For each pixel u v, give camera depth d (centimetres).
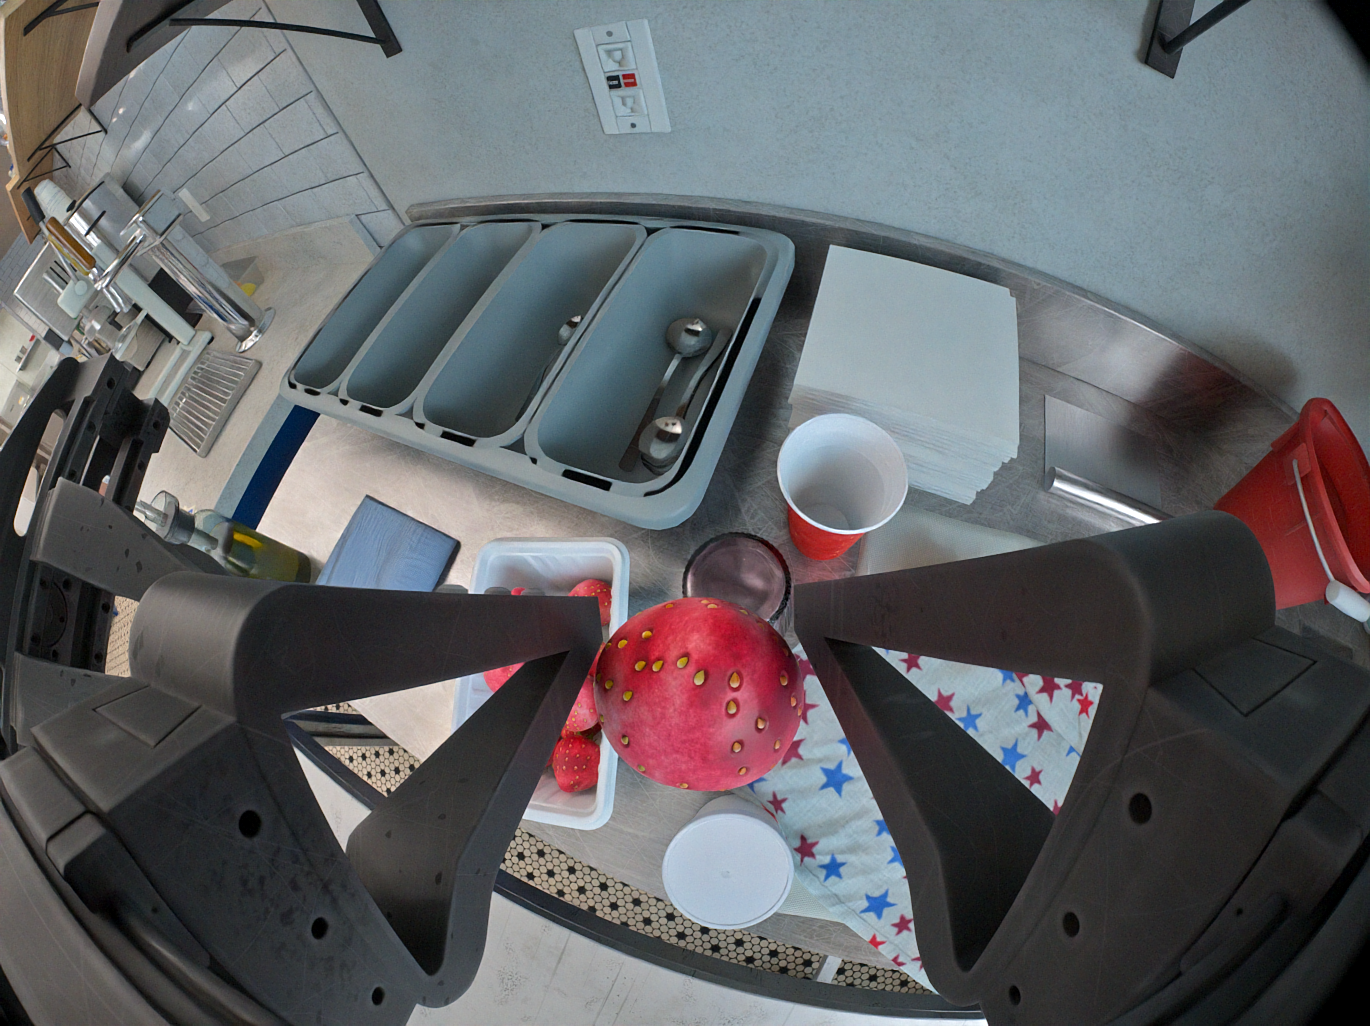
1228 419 27.2
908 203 33.7
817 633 8.0
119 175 58.5
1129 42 11.0
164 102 36.2
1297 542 15.5
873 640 5.7
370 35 29.8
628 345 41.9
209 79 33.3
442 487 45.6
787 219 39.1
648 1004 26.1
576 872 102.1
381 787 118.7
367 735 61.7
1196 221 17.9
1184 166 15.4
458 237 48.6
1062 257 29.6
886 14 19.6
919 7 18.0
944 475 33.3
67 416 7.0
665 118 34.7
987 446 27.9
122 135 43.0
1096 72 14.7
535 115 38.4
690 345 45.9
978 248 34.0
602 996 26.8
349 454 50.6
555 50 30.7
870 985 75.1
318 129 44.3
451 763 5.6
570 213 48.0
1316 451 16.4
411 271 56.1
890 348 31.5
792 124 31.6
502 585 34.5
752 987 26.4
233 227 74.6
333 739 54.2
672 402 44.0
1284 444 17.6
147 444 9.5
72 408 6.6
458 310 51.8
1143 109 14.4
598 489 31.1
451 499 44.7
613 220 43.5
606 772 25.4
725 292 45.0
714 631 6.6
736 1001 25.2
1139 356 30.3
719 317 46.6
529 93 35.9
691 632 6.8
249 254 80.1
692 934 90.7
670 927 92.4
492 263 53.1
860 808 27.9
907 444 32.9
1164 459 32.0
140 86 30.8
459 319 52.2
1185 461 31.2
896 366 30.8
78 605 6.9
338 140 46.1
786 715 7.1
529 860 104.9
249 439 57.8
